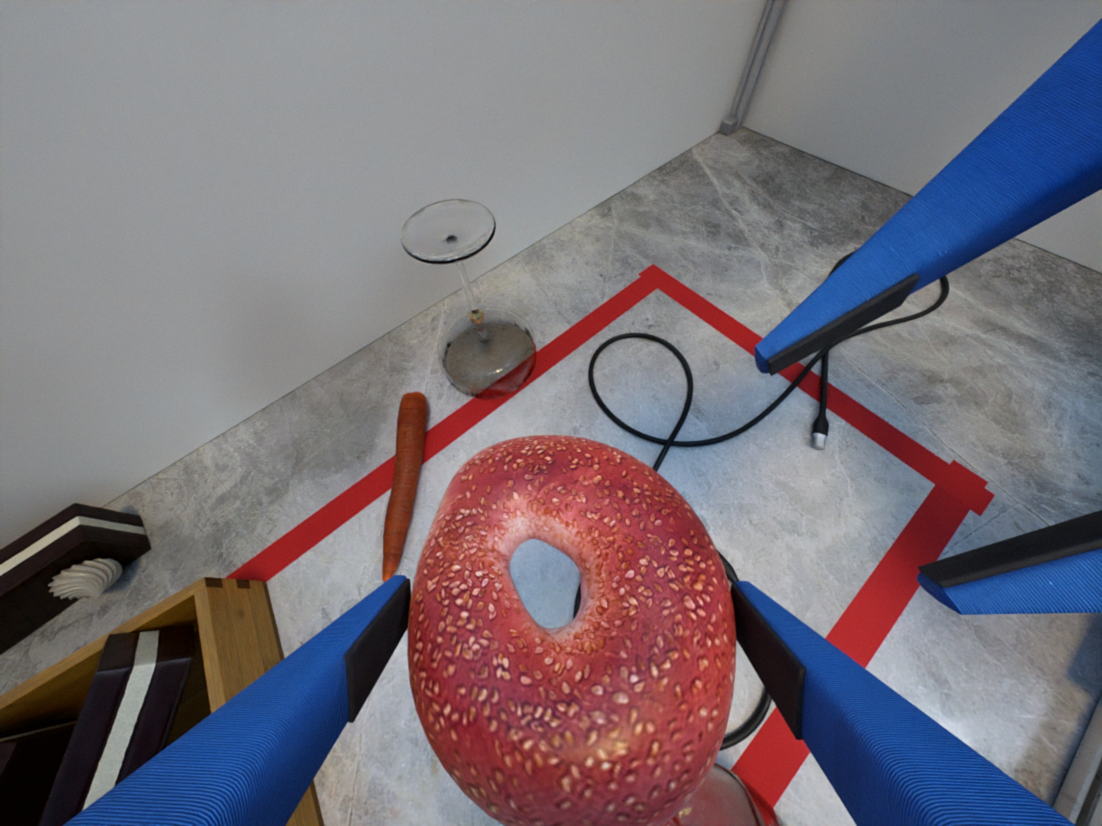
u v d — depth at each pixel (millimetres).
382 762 250
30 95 188
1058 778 229
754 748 243
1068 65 60
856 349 387
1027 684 251
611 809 66
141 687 213
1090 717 241
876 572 288
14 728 250
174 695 222
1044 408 344
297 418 386
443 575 93
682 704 73
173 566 320
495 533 104
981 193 64
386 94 284
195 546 328
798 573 291
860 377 371
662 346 403
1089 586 52
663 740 70
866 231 471
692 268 457
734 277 446
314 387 403
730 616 87
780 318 412
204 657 234
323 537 325
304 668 67
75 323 255
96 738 200
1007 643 262
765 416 352
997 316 397
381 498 339
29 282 229
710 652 79
